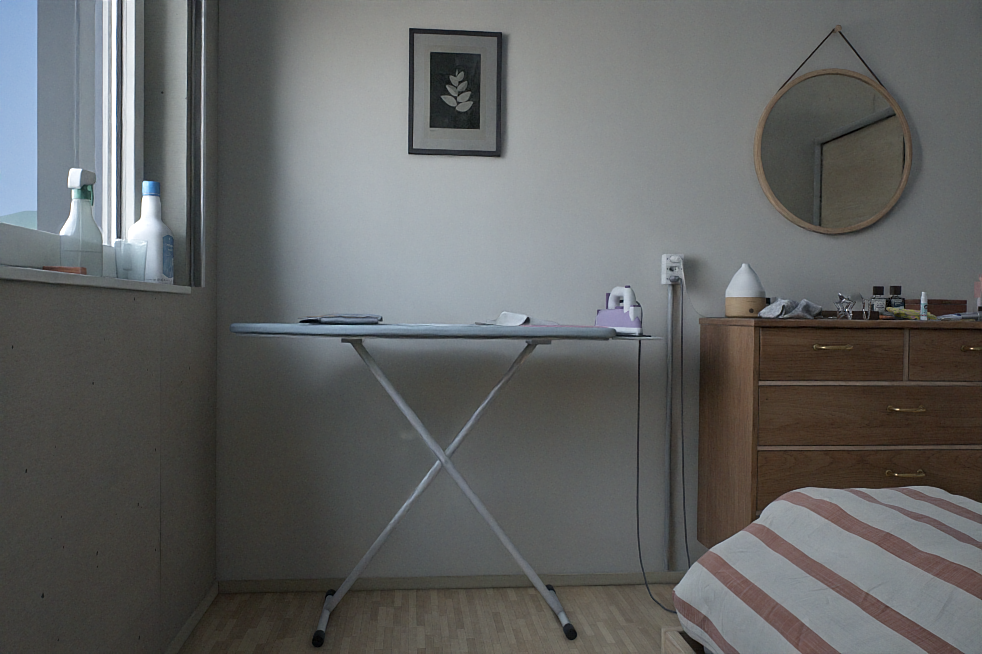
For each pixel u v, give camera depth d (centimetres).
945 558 103.3
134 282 179.4
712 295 278.7
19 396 130.3
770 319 232.8
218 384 263.1
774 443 234.7
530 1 270.5
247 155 262.6
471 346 270.9
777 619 111.1
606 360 275.5
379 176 266.8
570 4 271.9
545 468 274.2
